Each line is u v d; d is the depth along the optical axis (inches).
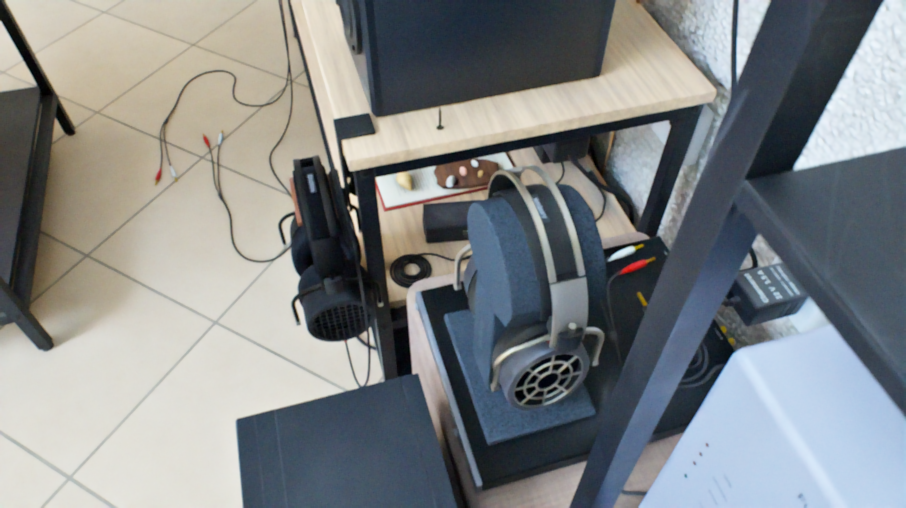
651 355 12.73
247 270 48.19
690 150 32.11
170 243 49.79
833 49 7.55
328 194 27.36
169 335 44.61
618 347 27.28
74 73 63.24
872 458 10.99
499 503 24.08
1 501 37.56
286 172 54.79
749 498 12.88
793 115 8.22
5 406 41.26
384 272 31.31
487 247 20.52
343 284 28.45
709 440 13.88
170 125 58.50
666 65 29.39
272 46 66.38
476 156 27.40
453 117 27.01
